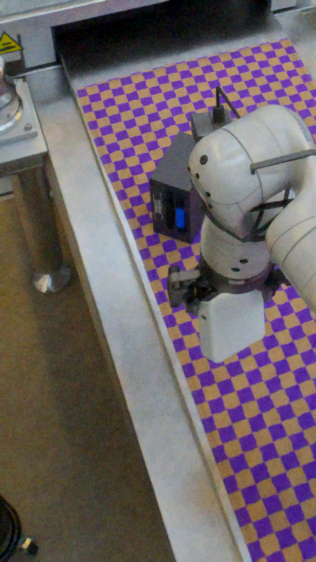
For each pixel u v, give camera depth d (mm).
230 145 686
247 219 742
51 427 1980
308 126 1494
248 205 693
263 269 842
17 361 2094
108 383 2061
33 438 1960
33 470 1909
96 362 2099
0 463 1918
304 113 1516
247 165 681
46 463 1921
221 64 1601
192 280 903
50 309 2199
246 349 1188
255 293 1000
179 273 899
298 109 1523
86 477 1902
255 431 1106
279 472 1069
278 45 1644
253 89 1556
